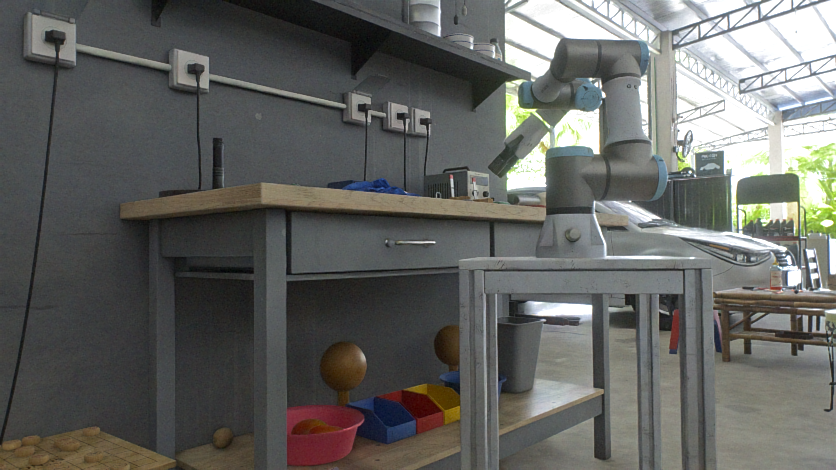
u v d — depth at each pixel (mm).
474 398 960
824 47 15231
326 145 1910
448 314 2334
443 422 1675
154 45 1511
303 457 1352
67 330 1350
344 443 1395
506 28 11208
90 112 1397
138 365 1463
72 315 1358
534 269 942
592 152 1114
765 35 14115
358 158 2009
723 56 15314
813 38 14548
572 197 1093
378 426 1529
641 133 1134
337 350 1696
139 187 1475
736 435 2343
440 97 2331
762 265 5076
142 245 1477
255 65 1725
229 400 1639
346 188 1459
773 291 3874
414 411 1737
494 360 1323
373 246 1290
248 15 1712
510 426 1661
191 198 1191
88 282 1385
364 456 1421
